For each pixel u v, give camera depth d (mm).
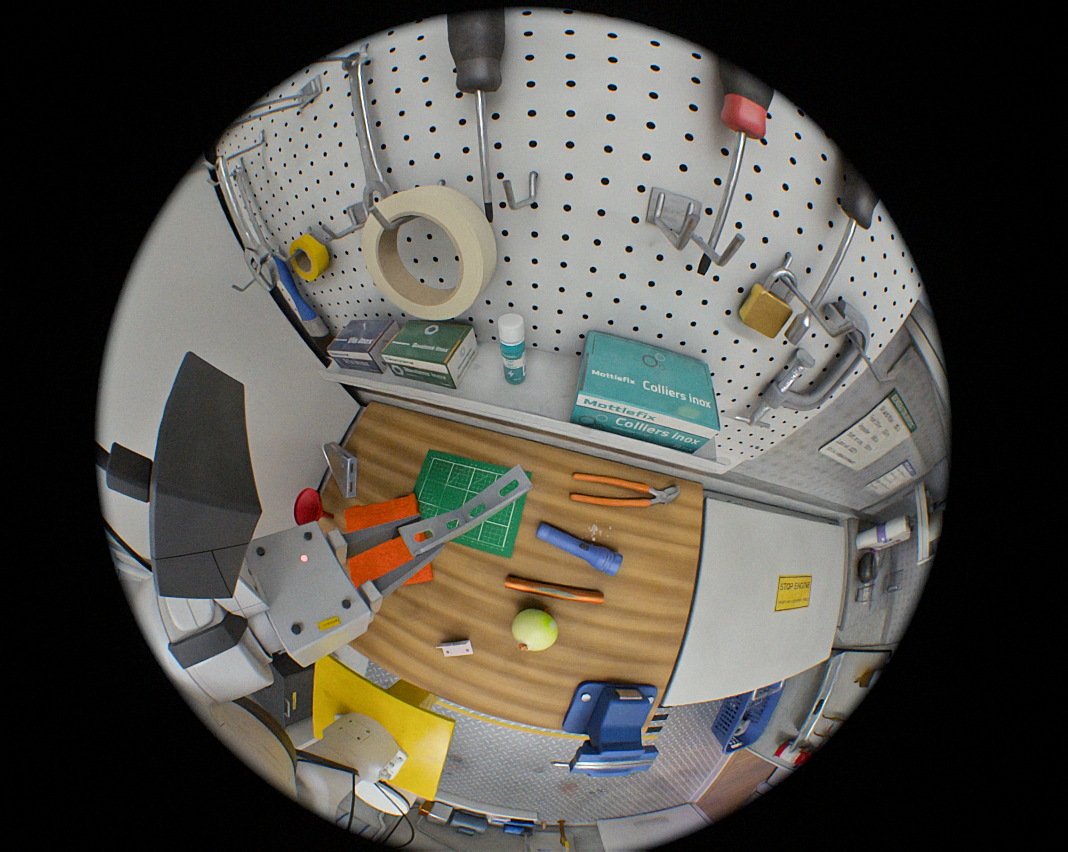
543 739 706
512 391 250
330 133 58
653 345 220
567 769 559
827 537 354
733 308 148
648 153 76
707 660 298
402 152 97
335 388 504
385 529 187
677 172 80
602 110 57
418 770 166
